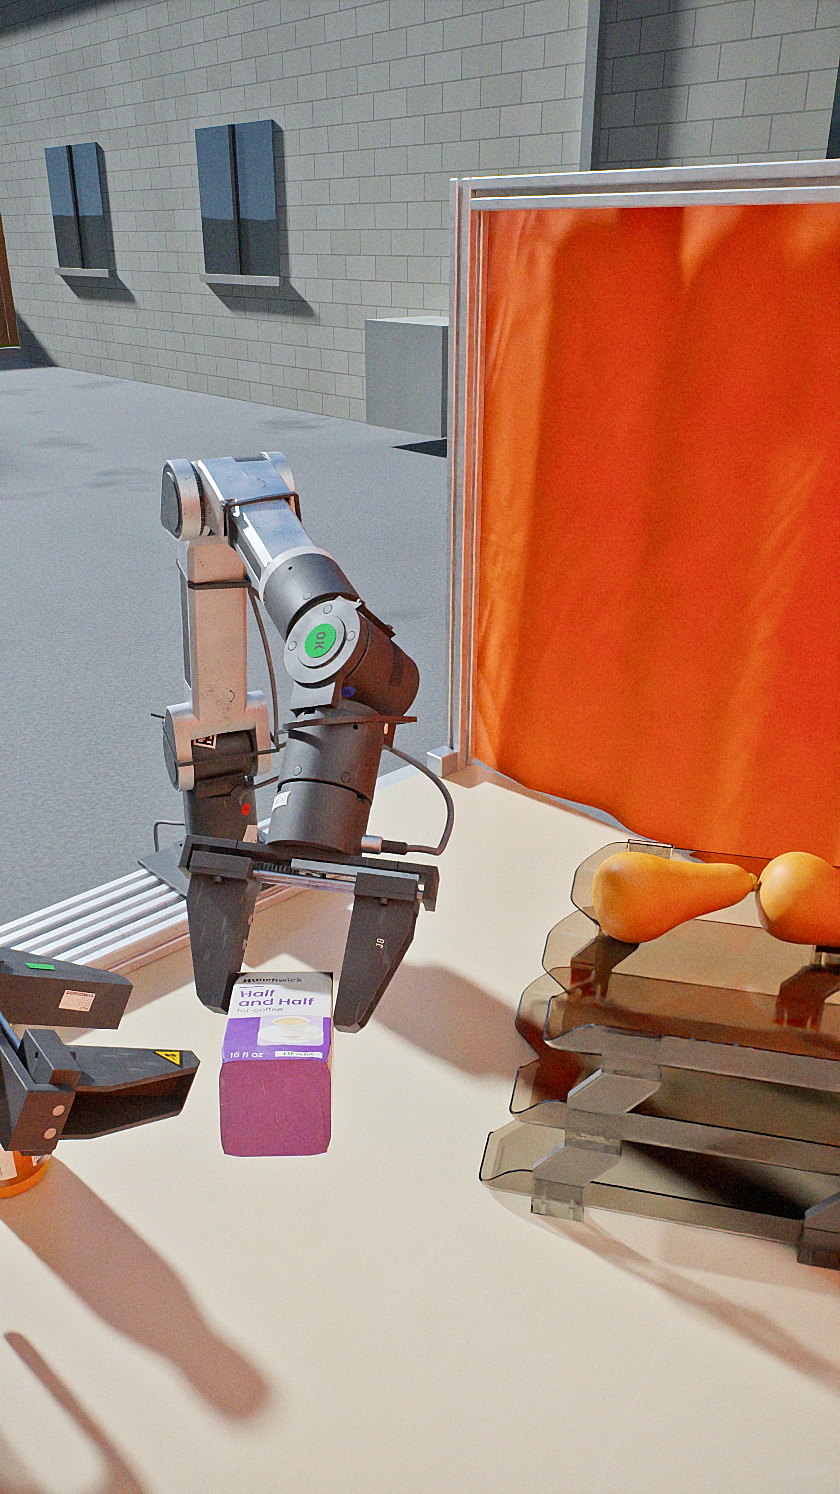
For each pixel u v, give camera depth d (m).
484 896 1.115
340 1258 0.719
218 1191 0.769
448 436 1.224
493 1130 0.822
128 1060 0.478
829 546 0.973
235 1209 0.755
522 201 1.061
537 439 1.181
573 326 1.101
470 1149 0.805
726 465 1.024
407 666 0.692
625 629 1.180
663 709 1.156
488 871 1.159
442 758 1.351
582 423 1.128
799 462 0.968
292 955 1.023
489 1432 0.614
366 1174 0.783
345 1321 0.677
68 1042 0.911
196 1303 0.688
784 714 1.053
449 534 1.268
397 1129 0.823
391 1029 0.927
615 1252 0.723
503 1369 0.648
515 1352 0.658
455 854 1.191
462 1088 0.863
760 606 1.038
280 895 1.099
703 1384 0.640
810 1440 0.610
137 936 0.998
